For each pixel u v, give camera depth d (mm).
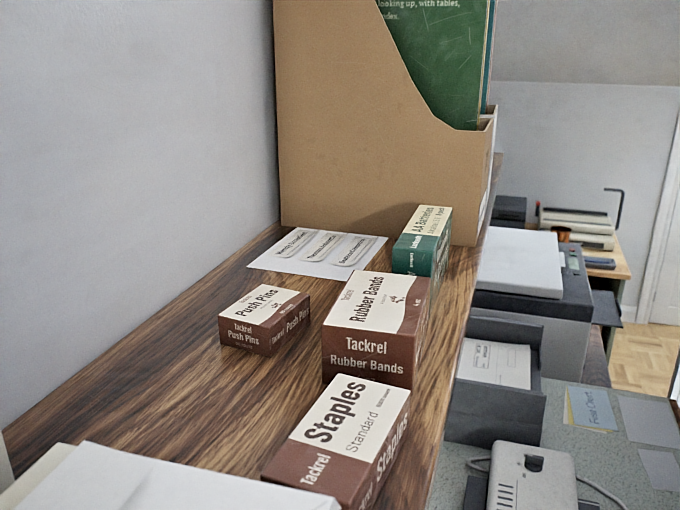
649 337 2858
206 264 548
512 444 910
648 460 974
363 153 610
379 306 381
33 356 354
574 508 790
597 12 2255
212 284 520
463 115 591
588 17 2289
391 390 318
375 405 305
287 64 602
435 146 583
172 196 480
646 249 2863
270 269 551
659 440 1021
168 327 446
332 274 540
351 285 412
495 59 2646
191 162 503
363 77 581
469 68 573
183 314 466
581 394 1150
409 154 594
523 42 2501
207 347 418
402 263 444
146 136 438
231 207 584
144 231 449
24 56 323
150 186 450
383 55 568
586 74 2619
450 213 524
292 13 582
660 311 2952
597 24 2315
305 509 194
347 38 573
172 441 323
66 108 357
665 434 1036
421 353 401
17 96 322
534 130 2825
